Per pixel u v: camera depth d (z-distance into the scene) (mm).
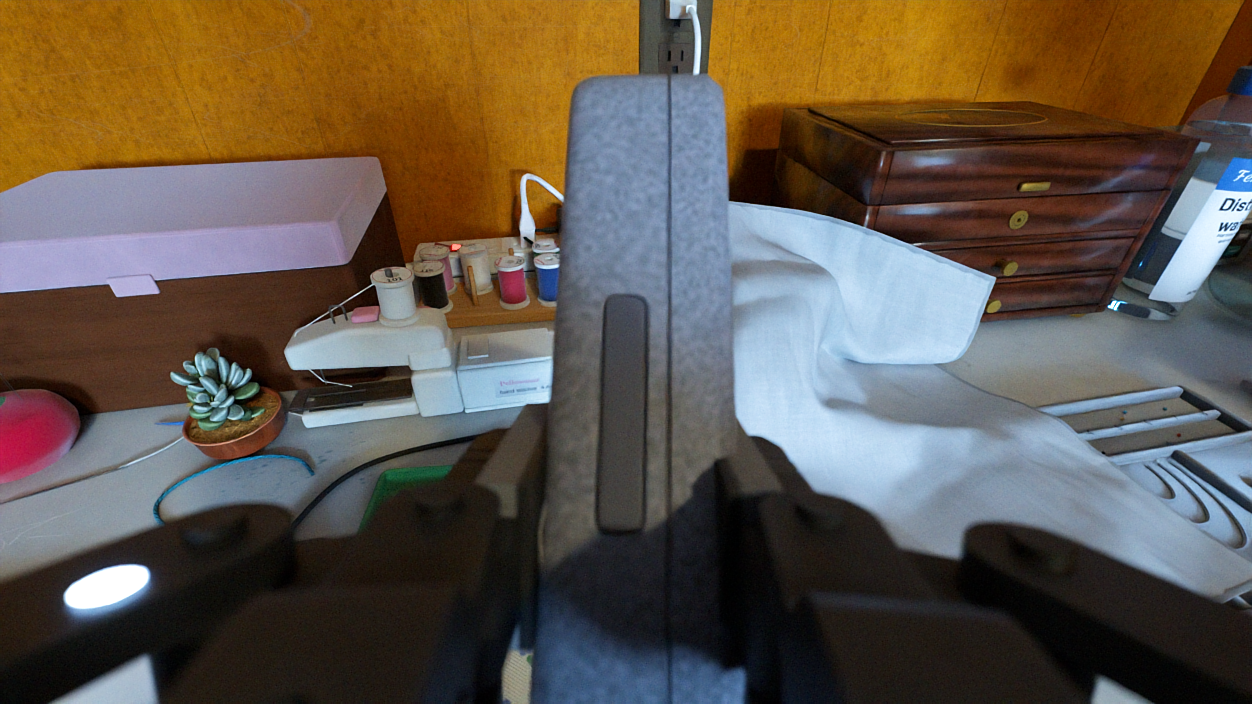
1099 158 399
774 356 322
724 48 538
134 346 357
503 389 374
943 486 316
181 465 338
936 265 403
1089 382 412
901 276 407
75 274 326
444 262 487
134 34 446
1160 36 620
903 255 400
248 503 54
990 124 430
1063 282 460
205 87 475
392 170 541
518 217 592
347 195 384
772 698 55
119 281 331
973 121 440
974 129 414
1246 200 421
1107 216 429
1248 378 417
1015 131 409
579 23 502
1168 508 301
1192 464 327
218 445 327
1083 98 644
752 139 594
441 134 531
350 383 407
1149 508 299
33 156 478
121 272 331
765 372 319
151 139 488
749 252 380
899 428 339
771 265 368
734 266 373
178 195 383
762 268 365
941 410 375
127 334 352
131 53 452
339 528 299
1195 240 443
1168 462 335
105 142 482
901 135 396
